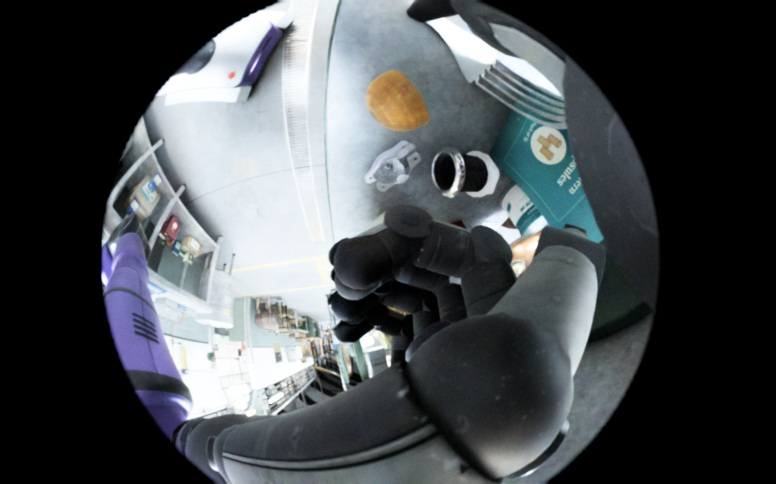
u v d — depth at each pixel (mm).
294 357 3704
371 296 111
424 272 96
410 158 154
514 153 120
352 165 154
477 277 62
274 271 2125
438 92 87
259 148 690
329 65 54
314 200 1279
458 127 125
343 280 63
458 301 86
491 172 131
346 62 54
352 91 81
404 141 137
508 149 126
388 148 144
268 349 2850
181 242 697
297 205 1263
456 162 124
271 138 671
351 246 62
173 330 516
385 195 207
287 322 3479
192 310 663
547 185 94
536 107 56
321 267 2394
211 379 777
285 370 3280
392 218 72
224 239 1224
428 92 88
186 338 673
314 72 387
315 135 778
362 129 119
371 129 121
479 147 150
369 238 65
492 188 148
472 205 265
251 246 1497
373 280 64
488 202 264
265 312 2790
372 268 61
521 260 3674
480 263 64
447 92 86
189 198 626
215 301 1033
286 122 623
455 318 82
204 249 996
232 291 1338
